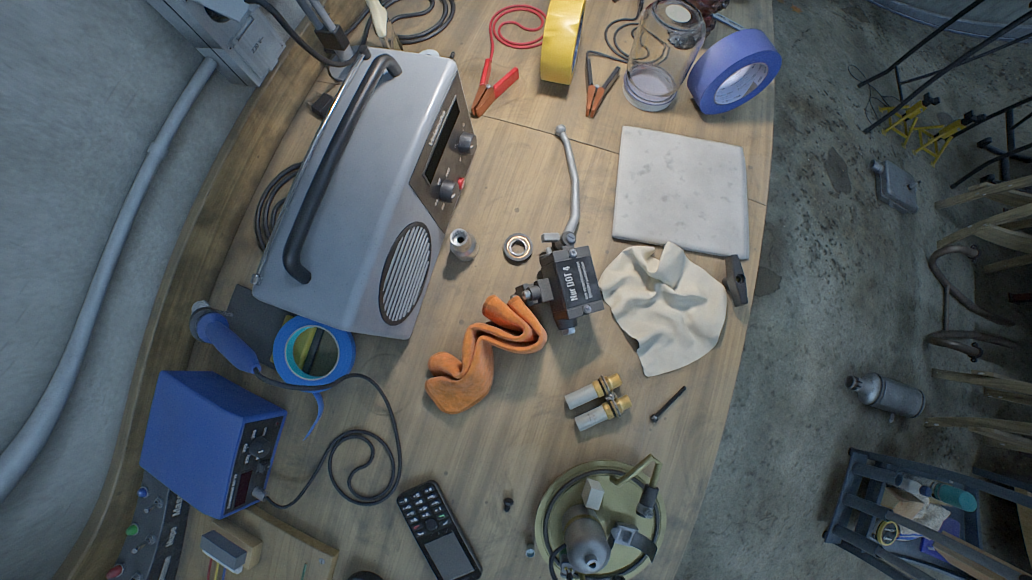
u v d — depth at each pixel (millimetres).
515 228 419
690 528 352
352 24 488
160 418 296
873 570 1058
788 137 1447
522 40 475
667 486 362
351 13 474
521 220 421
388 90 287
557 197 426
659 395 381
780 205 1381
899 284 1308
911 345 1252
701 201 418
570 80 432
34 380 227
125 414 309
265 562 328
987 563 597
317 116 455
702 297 390
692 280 404
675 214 414
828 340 1269
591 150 438
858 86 1519
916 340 1255
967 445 1146
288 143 448
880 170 1354
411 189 290
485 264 411
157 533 292
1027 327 1251
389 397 384
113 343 289
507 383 386
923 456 1146
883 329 1271
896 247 1343
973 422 981
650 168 427
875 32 1631
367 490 364
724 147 433
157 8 233
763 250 1343
